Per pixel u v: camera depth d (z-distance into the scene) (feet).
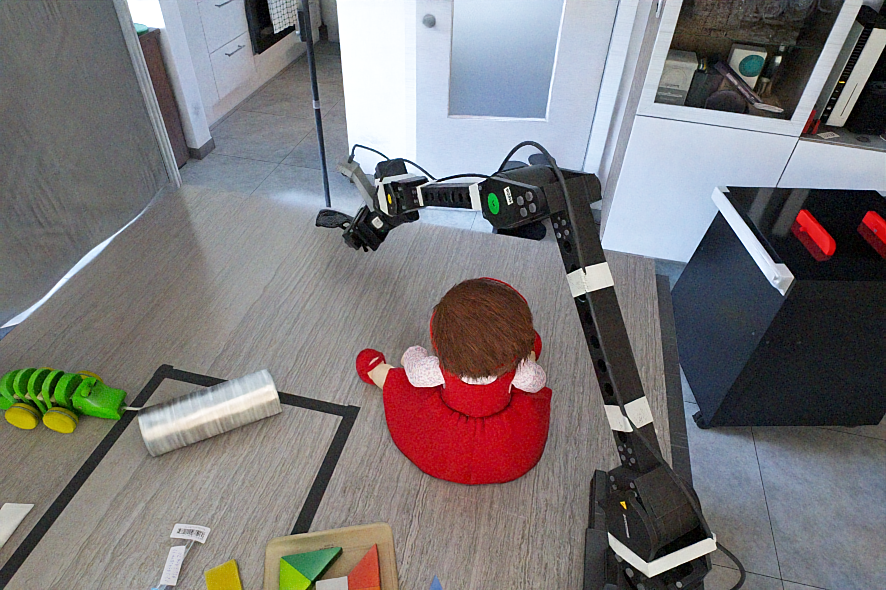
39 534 2.515
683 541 2.111
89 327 3.492
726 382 5.955
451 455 2.708
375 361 3.149
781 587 5.192
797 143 6.791
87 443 2.878
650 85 6.751
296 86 13.593
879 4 6.795
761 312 5.474
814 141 6.731
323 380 3.249
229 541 2.532
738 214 5.743
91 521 2.572
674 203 7.674
